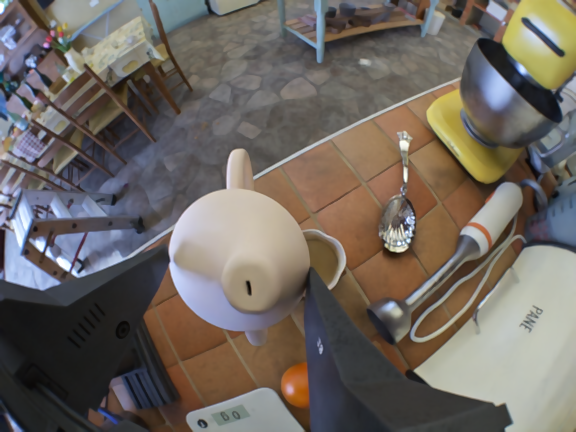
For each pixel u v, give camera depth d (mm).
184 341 296
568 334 104
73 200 1071
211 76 1801
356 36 1885
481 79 218
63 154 1131
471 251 256
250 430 228
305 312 84
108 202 1385
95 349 50
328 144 382
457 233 313
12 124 1618
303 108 1564
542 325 143
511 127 215
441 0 2214
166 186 1452
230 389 268
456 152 335
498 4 1345
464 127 334
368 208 340
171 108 1713
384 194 345
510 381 125
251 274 63
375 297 298
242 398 247
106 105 1225
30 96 1470
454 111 347
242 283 63
